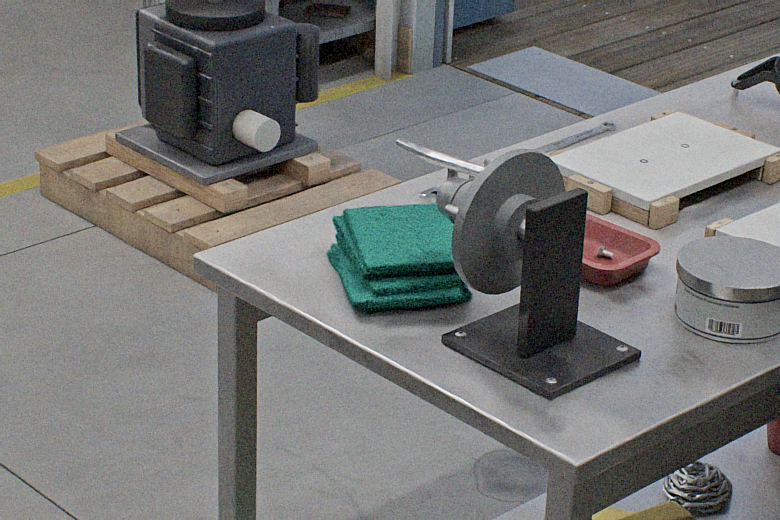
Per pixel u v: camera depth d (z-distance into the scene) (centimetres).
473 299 217.9
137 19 404.0
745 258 213.7
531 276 199.6
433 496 317.4
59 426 333.4
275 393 345.8
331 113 467.3
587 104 477.3
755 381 204.5
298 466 324.2
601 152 248.6
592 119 268.1
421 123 463.5
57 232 402.6
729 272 210.5
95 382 347.3
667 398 199.3
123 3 534.8
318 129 457.9
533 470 325.6
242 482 237.5
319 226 233.9
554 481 193.4
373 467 324.7
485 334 208.3
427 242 217.9
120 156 410.3
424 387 201.2
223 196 386.8
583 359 204.0
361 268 214.6
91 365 352.8
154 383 347.6
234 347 228.7
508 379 201.7
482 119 467.0
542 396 198.8
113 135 411.2
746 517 278.6
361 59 501.7
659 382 202.2
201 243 377.3
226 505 239.5
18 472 320.1
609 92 485.1
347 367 355.1
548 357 204.1
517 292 219.8
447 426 337.4
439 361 204.7
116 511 310.6
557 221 199.3
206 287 382.2
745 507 281.0
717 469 282.9
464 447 331.4
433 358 205.2
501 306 216.6
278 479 320.5
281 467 323.8
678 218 239.4
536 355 204.4
